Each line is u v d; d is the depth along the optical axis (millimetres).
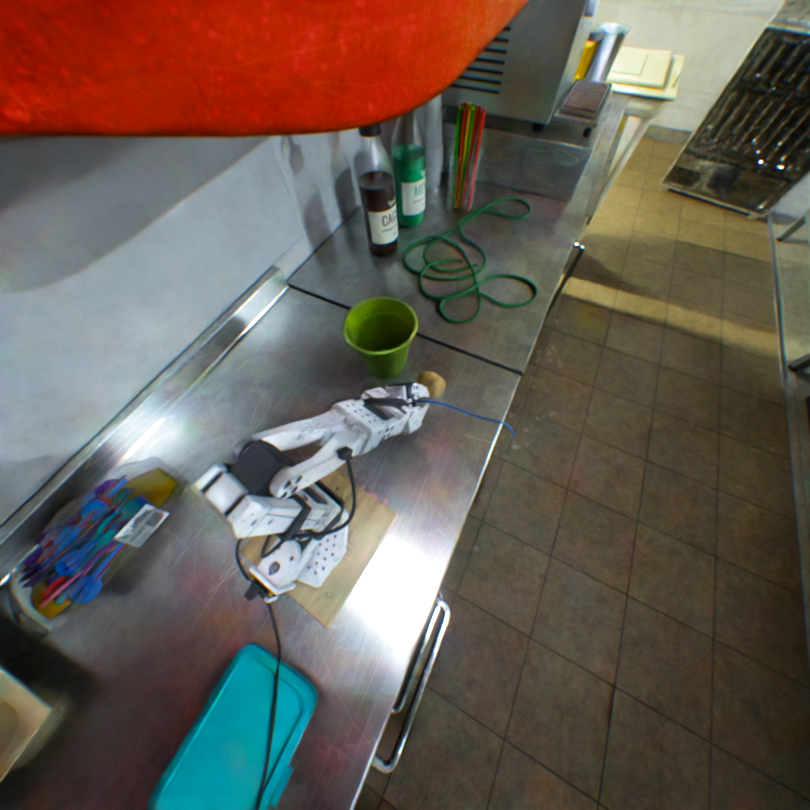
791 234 2046
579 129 726
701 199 2324
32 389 369
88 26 115
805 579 1164
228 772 310
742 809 896
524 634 1105
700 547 1224
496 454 1428
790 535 1237
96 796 310
